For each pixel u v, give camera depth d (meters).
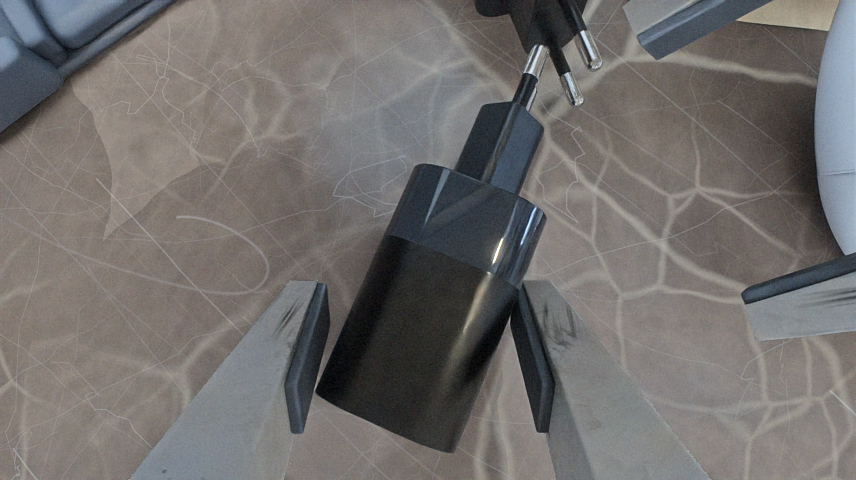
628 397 0.079
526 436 0.132
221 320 0.141
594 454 0.068
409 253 0.097
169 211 0.148
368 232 0.144
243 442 0.070
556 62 0.137
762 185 0.142
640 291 0.138
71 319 0.143
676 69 0.150
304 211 0.146
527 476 0.130
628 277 0.139
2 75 0.130
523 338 0.102
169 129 0.153
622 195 0.143
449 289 0.096
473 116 0.150
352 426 0.134
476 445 0.132
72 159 0.153
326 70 0.155
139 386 0.139
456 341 0.094
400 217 0.101
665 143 0.146
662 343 0.135
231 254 0.145
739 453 0.128
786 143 0.144
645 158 0.145
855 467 0.126
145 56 0.159
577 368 0.085
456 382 0.093
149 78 0.157
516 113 0.106
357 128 0.150
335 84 0.154
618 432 0.072
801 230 0.139
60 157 0.153
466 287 0.096
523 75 0.117
